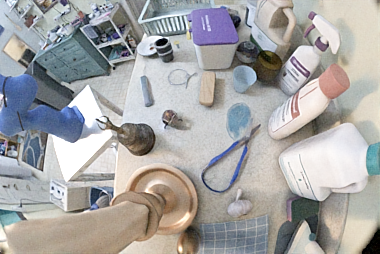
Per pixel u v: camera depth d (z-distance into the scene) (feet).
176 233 0.936
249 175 1.020
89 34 3.743
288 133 0.867
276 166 0.995
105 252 0.245
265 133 1.116
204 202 1.008
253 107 1.220
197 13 1.251
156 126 1.322
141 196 0.613
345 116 0.663
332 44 0.512
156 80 1.516
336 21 0.555
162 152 1.223
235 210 0.810
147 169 1.080
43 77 3.707
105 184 4.147
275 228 0.789
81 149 1.795
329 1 0.528
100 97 2.534
